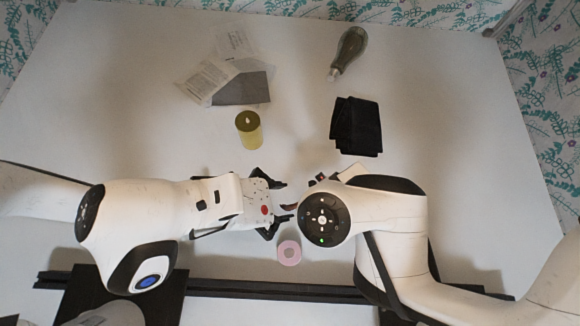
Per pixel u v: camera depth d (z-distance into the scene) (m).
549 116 0.799
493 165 0.811
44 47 0.895
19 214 0.294
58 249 0.651
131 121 0.802
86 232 0.264
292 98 0.869
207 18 0.991
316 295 0.613
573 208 0.716
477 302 0.228
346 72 0.925
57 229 0.669
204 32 0.962
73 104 0.814
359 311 0.634
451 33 1.032
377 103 0.856
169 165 0.753
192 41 0.942
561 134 0.760
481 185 0.782
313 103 0.865
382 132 0.836
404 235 0.291
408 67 0.950
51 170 0.729
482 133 0.855
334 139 0.811
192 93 0.854
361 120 0.829
